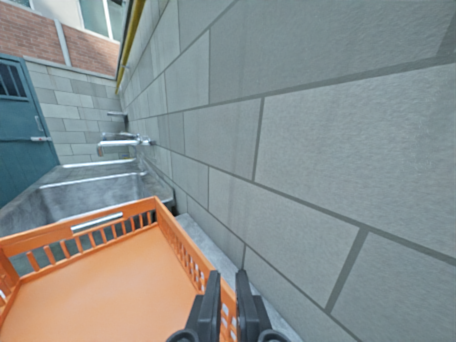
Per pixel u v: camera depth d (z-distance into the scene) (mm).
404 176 151
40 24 2820
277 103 247
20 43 2728
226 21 306
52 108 1941
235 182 373
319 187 217
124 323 274
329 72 185
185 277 365
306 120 216
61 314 282
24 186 1983
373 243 179
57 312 285
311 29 192
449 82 123
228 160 380
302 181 236
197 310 62
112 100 2341
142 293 325
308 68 202
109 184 1080
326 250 224
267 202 301
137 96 1196
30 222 703
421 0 127
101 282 343
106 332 261
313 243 239
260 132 285
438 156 133
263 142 283
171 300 314
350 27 163
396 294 171
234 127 341
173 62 544
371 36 152
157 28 611
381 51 149
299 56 209
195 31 400
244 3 265
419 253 151
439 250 141
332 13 173
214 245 488
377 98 156
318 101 200
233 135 348
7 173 1857
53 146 2052
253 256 365
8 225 576
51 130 1985
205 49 378
